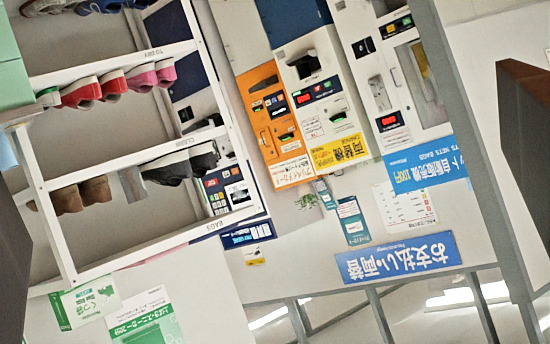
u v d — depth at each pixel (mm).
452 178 4477
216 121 5617
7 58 2419
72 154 3089
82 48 3191
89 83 2819
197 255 3316
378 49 4592
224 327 3326
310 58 5027
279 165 5366
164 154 2969
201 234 2936
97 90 2831
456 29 3919
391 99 4622
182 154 2960
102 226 3106
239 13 5254
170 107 3320
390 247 5359
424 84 4650
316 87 4924
